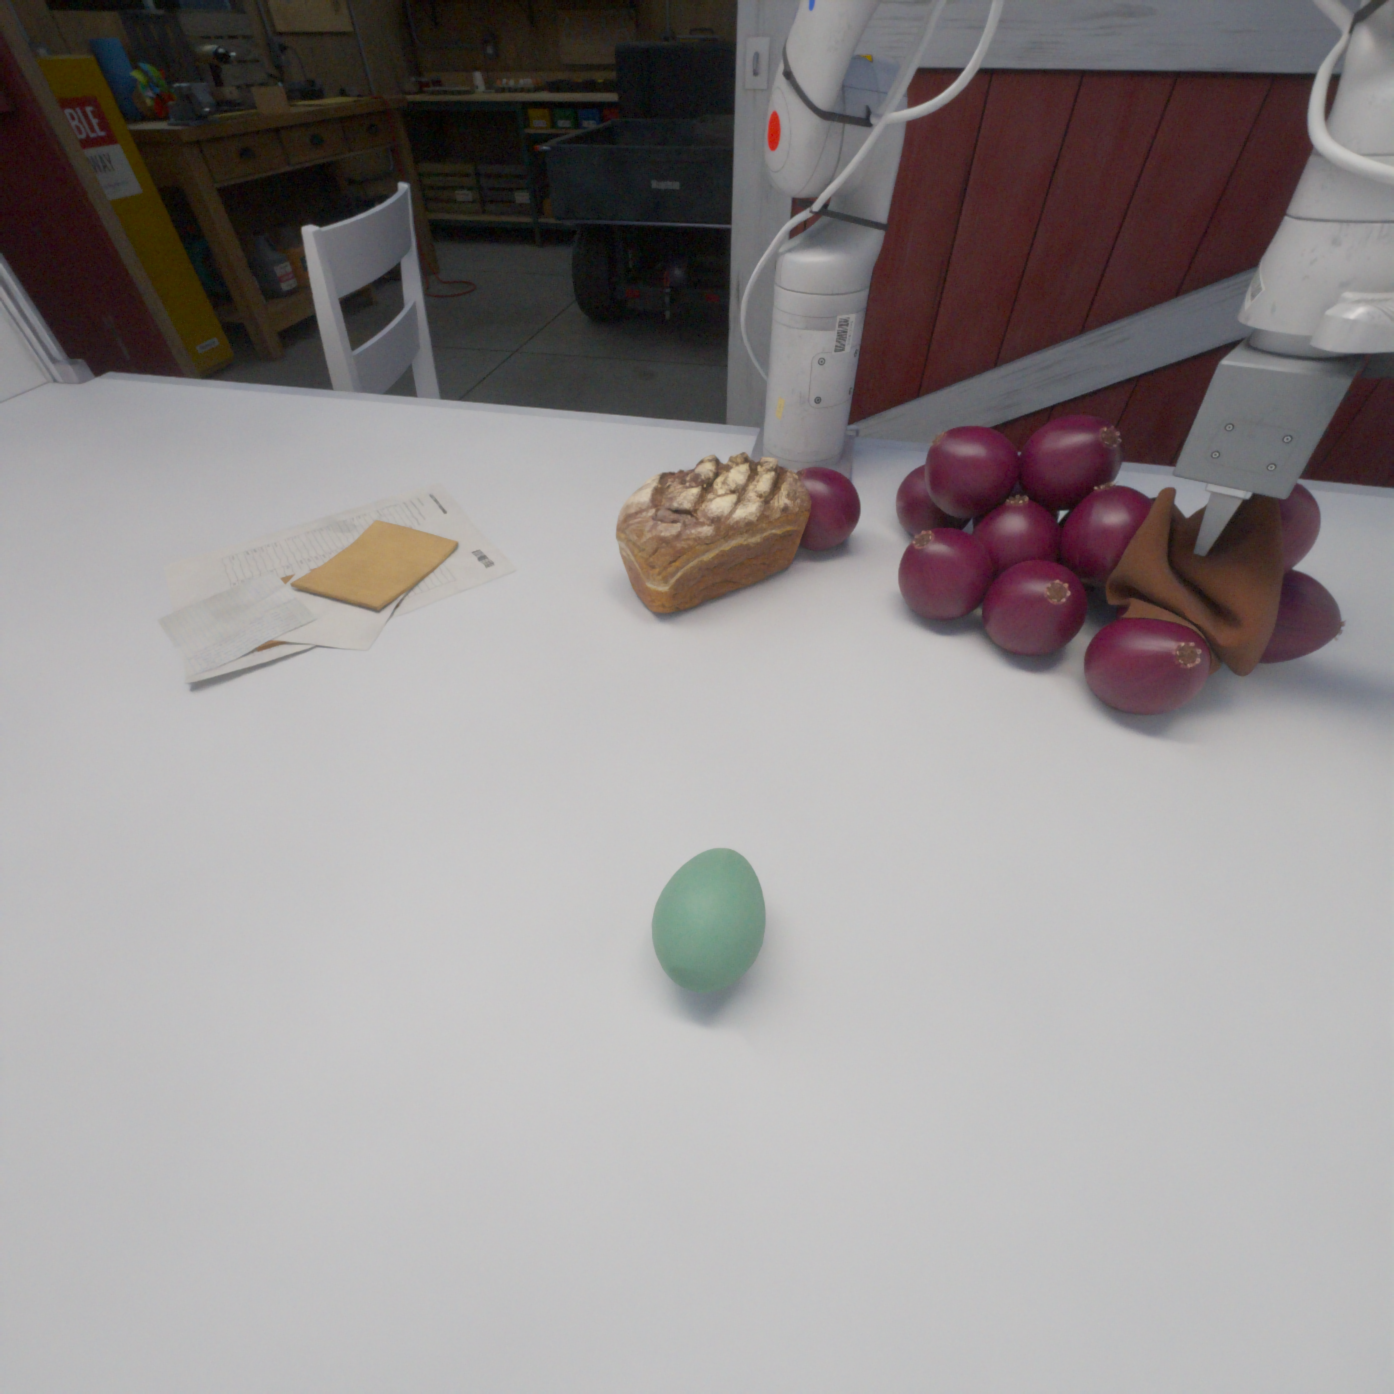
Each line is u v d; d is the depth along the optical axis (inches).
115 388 37.29
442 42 183.22
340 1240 10.84
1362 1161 11.49
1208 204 54.04
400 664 20.76
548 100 167.43
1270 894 15.09
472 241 199.48
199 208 110.02
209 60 110.69
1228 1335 9.96
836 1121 12.02
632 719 19.06
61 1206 11.14
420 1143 11.80
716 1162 11.59
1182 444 67.43
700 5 167.54
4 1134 11.88
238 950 14.31
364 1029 13.16
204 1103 12.24
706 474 20.71
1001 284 61.00
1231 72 48.55
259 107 119.32
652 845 16.12
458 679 20.27
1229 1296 10.27
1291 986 13.63
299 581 23.15
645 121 132.65
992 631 20.21
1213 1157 11.57
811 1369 9.76
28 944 14.40
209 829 16.49
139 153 105.90
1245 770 17.63
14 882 15.47
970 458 20.68
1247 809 16.74
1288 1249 10.66
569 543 25.58
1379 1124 11.88
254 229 145.09
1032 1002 13.46
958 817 16.64
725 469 21.75
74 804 17.04
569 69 181.89
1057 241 57.89
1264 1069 12.54
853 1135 11.86
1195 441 15.63
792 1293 10.36
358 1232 10.91
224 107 104.97
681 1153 11.68
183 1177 11.44
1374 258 12.83
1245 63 47.52
